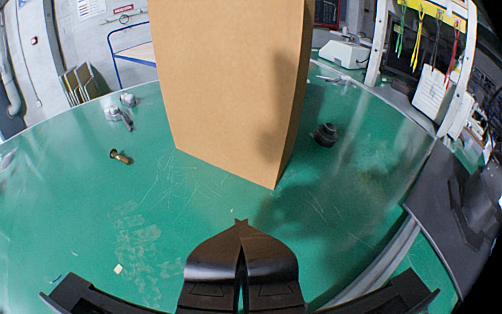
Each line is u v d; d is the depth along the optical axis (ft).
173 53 0.718
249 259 0.195
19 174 0.896
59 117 1.667
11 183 0.793
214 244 0.247
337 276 0.508
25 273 0.312
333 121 1.358
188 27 0.607
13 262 0.307
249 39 0.526
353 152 1.069
